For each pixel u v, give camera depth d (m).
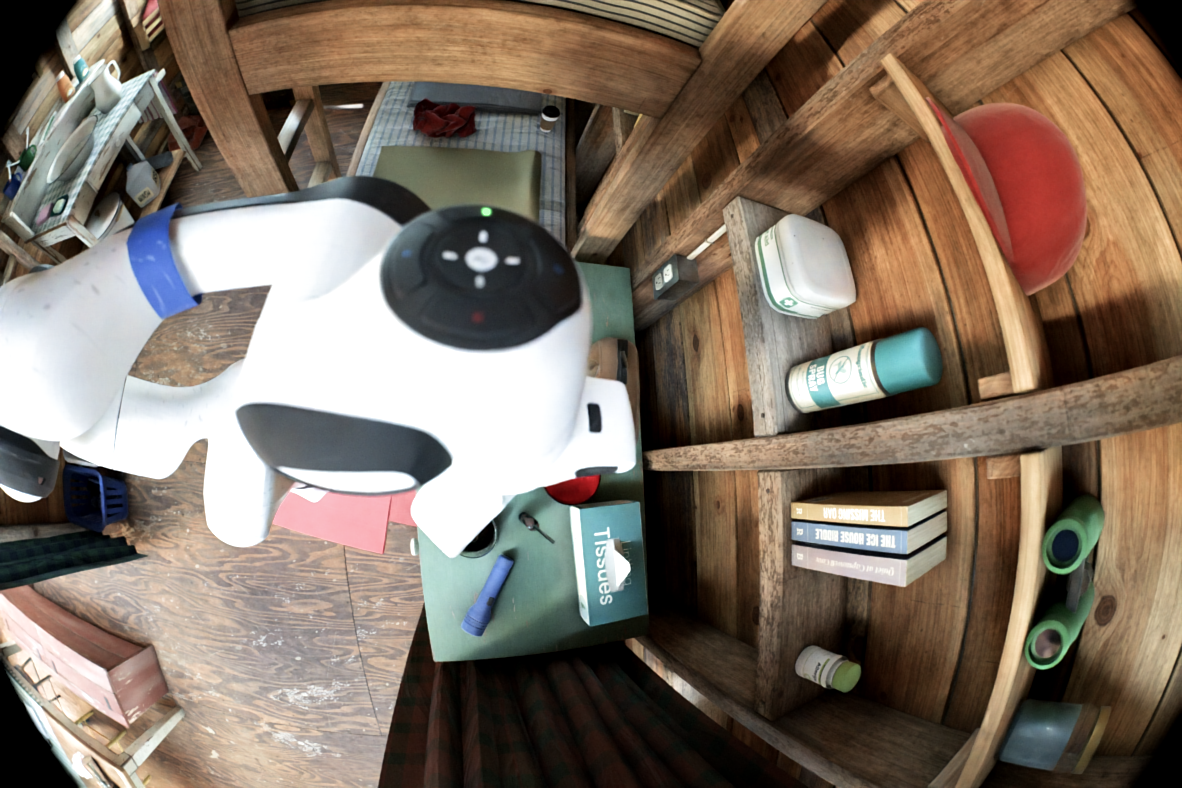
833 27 0.427
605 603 0.682
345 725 1.080
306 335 0.125
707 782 0.332
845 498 0.434
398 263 0.114
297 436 0.128
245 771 0.750
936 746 0.236
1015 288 0.199
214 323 1.191
